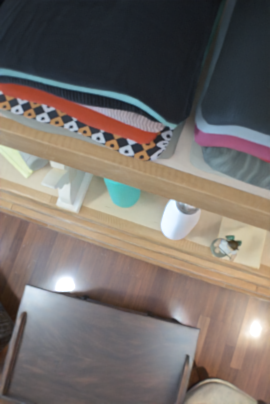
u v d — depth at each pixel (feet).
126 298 5.950
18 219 6.311
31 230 6.259
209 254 2.589
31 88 1.353
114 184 2.059
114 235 3.240
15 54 1.022
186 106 1.122
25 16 1.056
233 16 1.173
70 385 3.688
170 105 1.074
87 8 1.086
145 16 1.065
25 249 6.171
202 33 1.167
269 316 5.847
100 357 3.767
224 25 1.289
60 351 3.783
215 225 2.646
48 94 1.344
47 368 3.735
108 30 1.047
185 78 1.112
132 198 2.443
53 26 1.050
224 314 5.867
